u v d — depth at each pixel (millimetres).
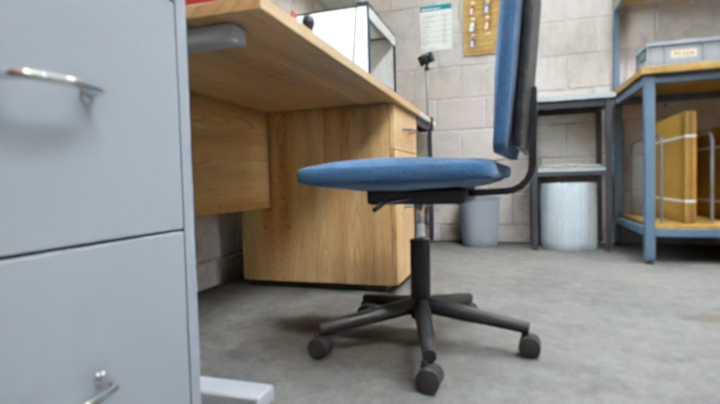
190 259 703
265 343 1226
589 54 2841
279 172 1848
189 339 700
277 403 890
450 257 2490
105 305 555
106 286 557
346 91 1471
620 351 1105
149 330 622
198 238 1846
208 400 859
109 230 562
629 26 2765
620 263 2196
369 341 1220
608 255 2422
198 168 1444
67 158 510
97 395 494
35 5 478
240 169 1668
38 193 478
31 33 474
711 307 1444
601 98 2520
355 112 1740
